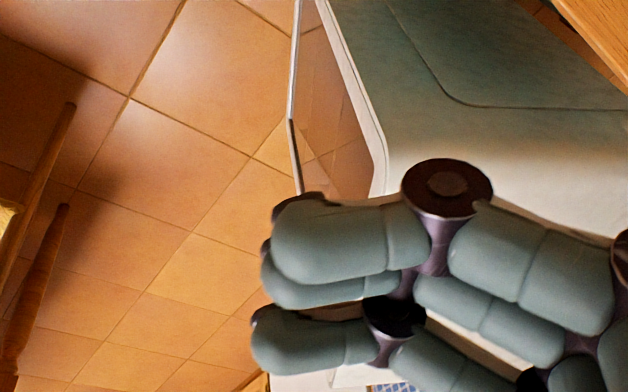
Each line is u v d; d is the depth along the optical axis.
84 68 1.247
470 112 0.566
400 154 0.497
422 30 0.730
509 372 0.092
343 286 0.085
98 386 2.339
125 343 2.126
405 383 1.600
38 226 1.589
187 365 2.333
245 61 1.302
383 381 0.812
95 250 1.705
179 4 1.175
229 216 1.692
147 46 1.233
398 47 0.682
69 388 2.311
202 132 1.439
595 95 0.635
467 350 0.094
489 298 0.081
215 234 1.743
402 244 0.071
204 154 1.493
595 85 0.659
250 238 1.785
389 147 0.497
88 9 1.150
